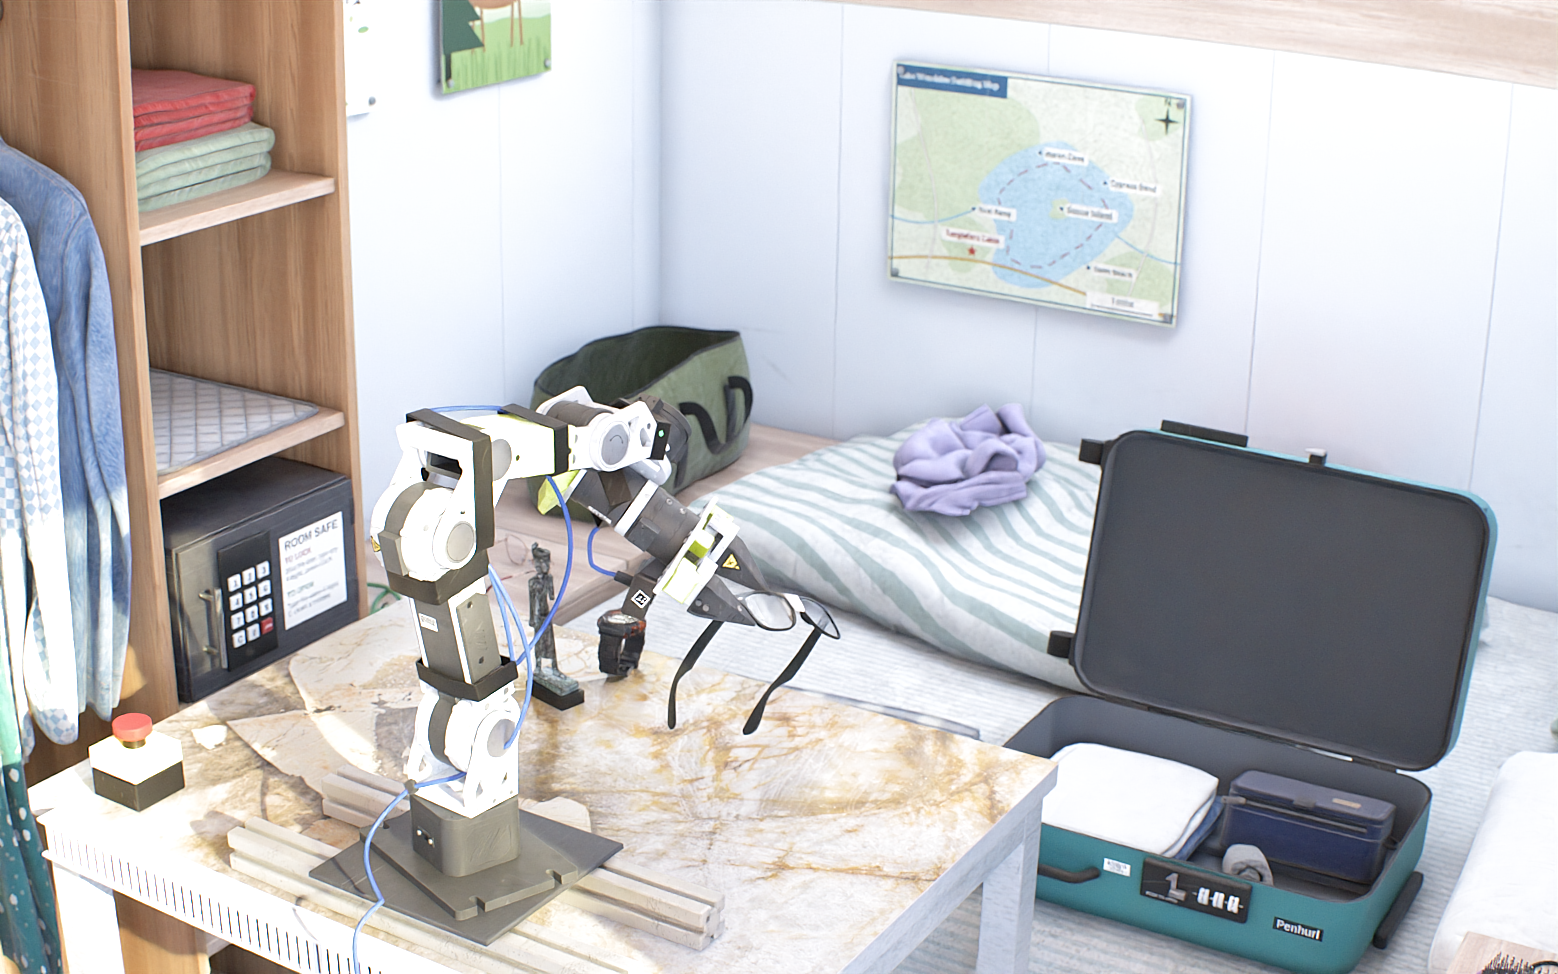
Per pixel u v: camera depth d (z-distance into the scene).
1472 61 3.152
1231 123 3.405
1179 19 3.399
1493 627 3.240
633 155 3.960
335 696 2.309
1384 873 2.301
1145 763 2.630
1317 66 3.295
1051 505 3.315
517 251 3.713
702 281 4.069
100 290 2.219
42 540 2.232
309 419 2.623
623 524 1.927
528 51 3.589
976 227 3.697
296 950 1.869
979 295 3.757
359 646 2.434
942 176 3.703
